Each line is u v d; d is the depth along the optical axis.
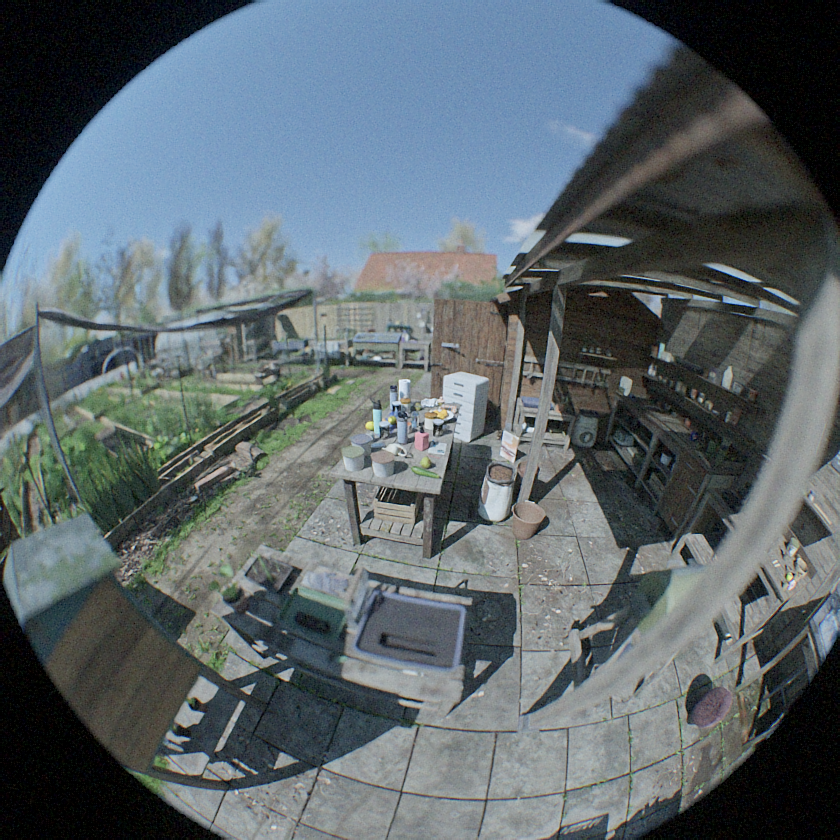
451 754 0.762
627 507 2.638
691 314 2.410
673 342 2.900
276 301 11.216
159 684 0.323
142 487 1.953
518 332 3.718
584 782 0.421
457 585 1.888
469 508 2.707
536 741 0.779
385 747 0.788
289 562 1.280
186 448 3.111
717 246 0.298
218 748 0.447
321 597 1.115
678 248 0.448
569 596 1.727
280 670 1.114
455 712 1.013
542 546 2.227
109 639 0.223
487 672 1.251
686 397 2.482
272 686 0.996
